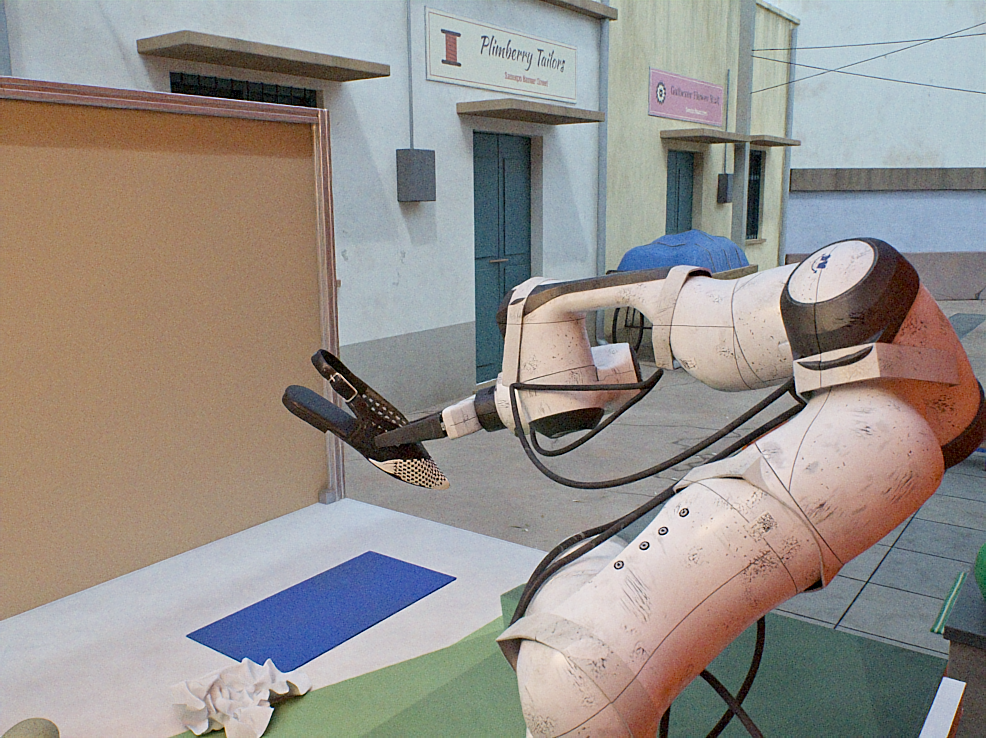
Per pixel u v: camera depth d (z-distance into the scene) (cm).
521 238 760.8
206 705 117.2
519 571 162.0
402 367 636.3
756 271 884.8
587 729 57.9
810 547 61.1
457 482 486.3
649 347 926.2
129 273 156.4
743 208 1036.0
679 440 567.0
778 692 121.3
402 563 165.2
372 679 125.7
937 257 1310.9
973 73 1273.6
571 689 58.1
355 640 137.0
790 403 666.6
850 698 119.7
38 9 403.6
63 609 148.2
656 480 486.5
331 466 200.9
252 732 111.6
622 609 61.4
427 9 615.2
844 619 323.5
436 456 536.4
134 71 445.1
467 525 421.5
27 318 142.6
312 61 484.9
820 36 1249.6
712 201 1064.2
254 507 185.3
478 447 555.2
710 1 998.8
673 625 61.2
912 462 59.9
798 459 61.9
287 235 184.7
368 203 590.5
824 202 1296.0
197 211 166.3
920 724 113.5
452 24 638.6
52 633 139.9
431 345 660.3
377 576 159.6
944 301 1313.5
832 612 329.0
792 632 138.1
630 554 64.5
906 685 122.7
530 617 66.6
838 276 64.3
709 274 90.1
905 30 1255.6
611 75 835.0
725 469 65.3
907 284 63.5
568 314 97.3
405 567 163.4
